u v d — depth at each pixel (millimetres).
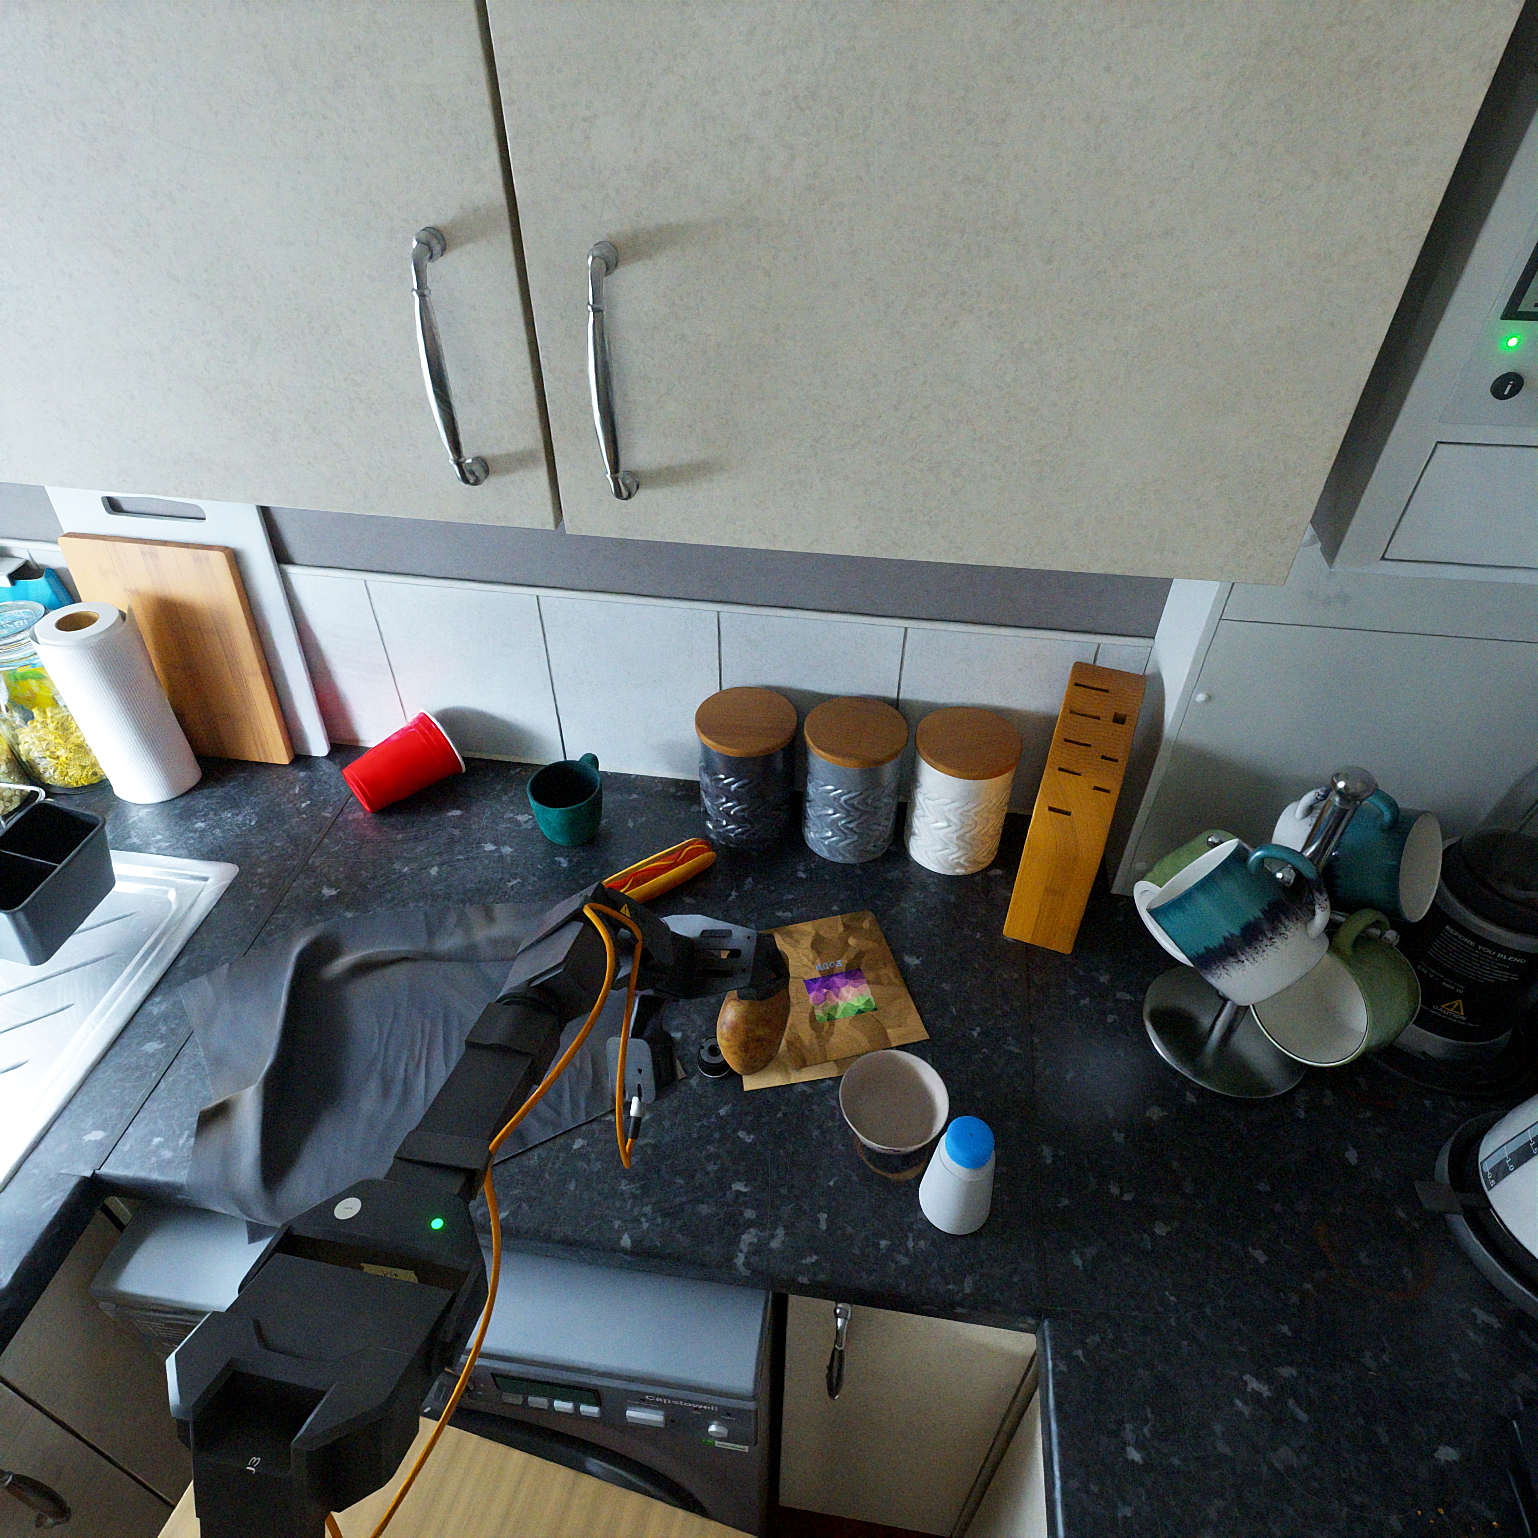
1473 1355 815
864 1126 939
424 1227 492
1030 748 1200
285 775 1308
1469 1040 975
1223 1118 960
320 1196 898
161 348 689
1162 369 605
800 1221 884
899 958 1095
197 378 699
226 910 1141
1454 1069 1003
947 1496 1236
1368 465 656
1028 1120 955
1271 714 976
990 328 603
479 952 1087
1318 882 792
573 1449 994
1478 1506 744
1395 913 859
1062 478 656
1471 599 873
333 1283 466
